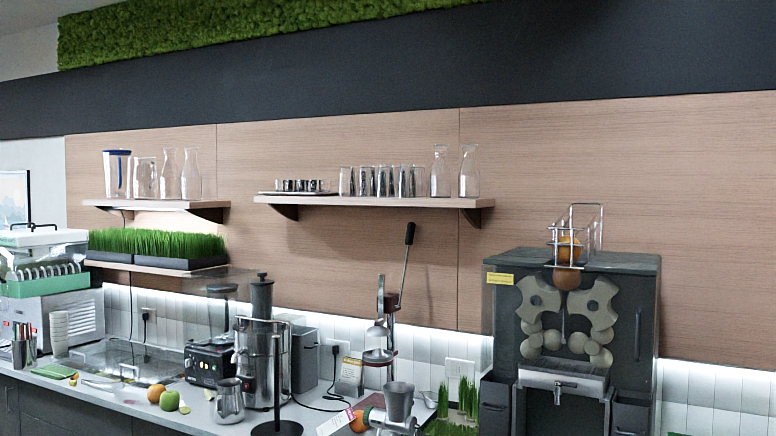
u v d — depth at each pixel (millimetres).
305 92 2359
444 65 2059
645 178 1763
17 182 3461
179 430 1956
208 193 2659
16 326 2500
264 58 2454
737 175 1642
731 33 1626
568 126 1867
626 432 1366
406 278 2182
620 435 1401
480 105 2002
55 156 3267
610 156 1809
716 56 1648
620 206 1802
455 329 2096
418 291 2161
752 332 1642
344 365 2266
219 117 2596
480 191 2023
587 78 1826
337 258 2329
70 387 2275
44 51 3275
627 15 1758
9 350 2682
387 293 2096
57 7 2940
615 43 1779
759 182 1616
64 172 3231
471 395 1931
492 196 2003
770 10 1576
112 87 2951
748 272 1641
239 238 2580
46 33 3258
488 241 2019
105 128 2994
